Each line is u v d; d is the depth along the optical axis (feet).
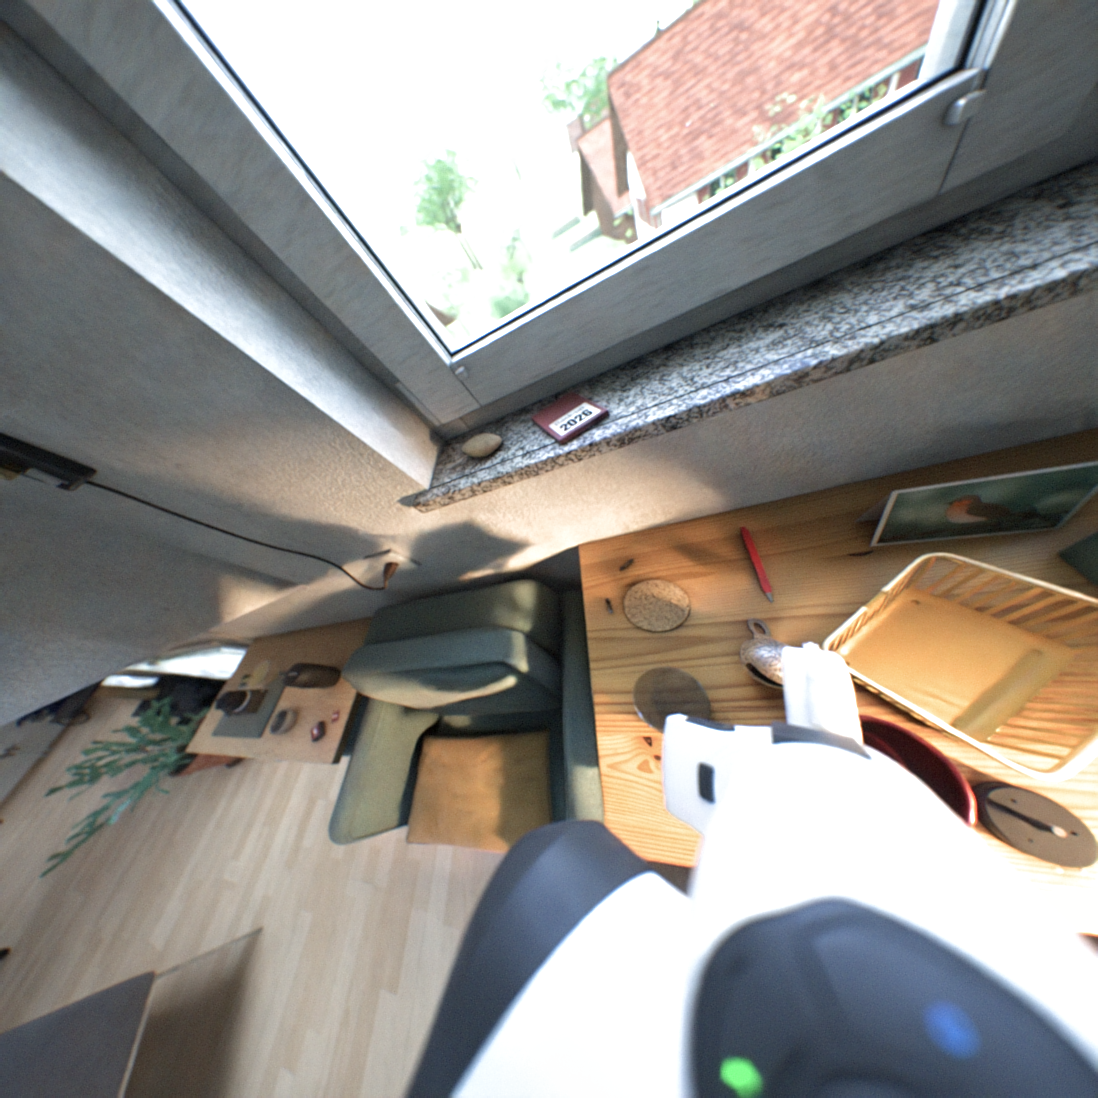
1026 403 1.096
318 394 1.120
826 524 1.399
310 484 1.470
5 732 9.094
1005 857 0.772
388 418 1.407
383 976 2.974
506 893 0.416
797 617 1.246
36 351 0.934
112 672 1.648
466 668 1.763
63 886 5.720
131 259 0.764
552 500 1.583
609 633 1.549
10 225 0.694
